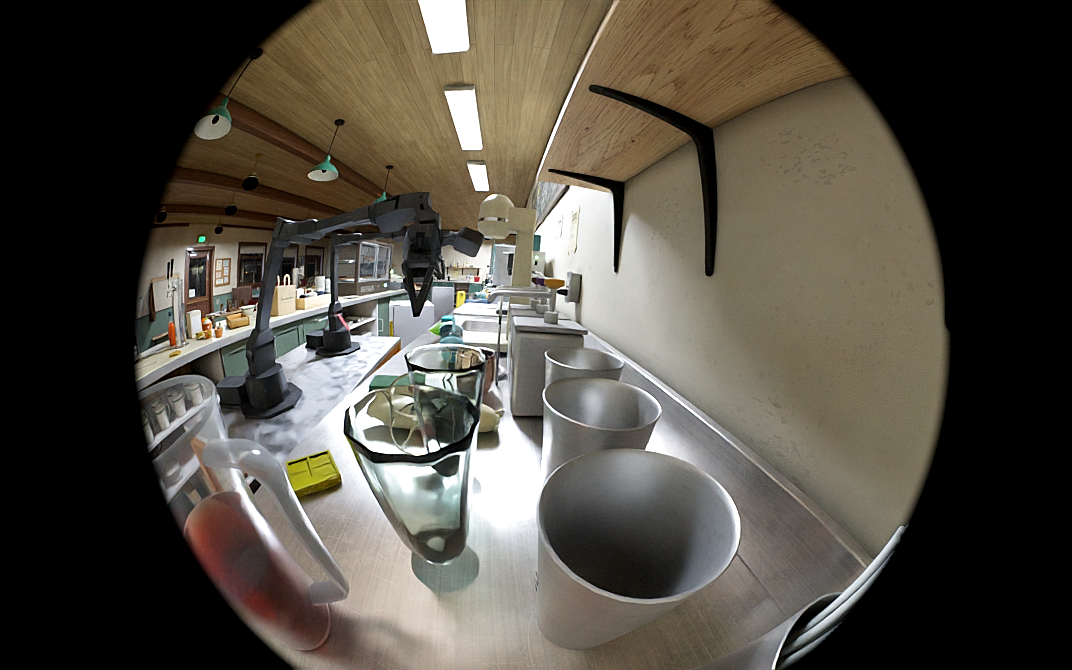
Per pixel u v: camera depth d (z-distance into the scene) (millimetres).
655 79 202
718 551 75
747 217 255
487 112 1755
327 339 777
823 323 154
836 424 123
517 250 869
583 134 411
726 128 242
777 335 222
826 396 143
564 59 1007
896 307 55
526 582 177
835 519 81
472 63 1033
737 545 64
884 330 72
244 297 3288
